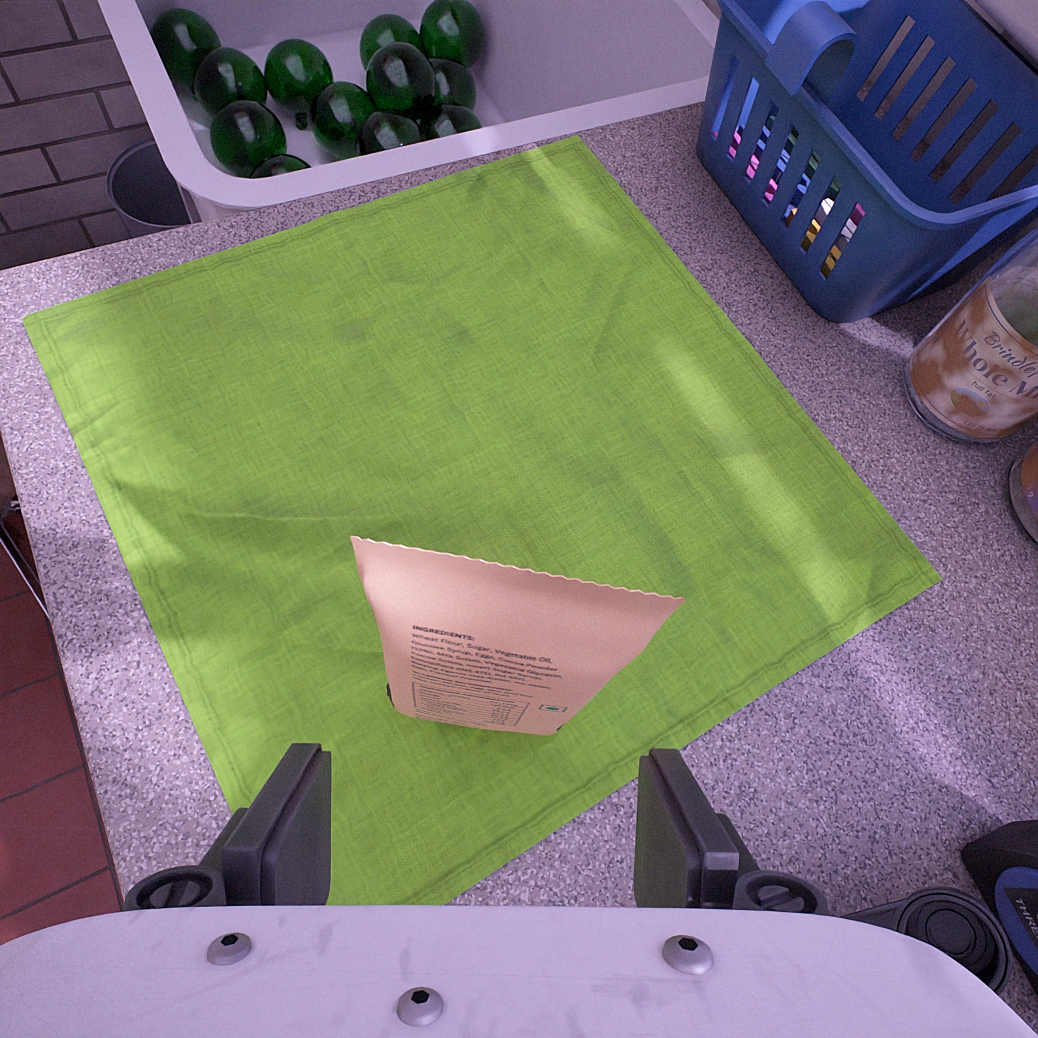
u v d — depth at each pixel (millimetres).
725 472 398
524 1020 60
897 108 489
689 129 513
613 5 697
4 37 1076
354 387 391
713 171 488
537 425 396
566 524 373
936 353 406
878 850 327
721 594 368
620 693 340
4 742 1120
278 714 318
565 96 815
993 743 354
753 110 430
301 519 357
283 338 399
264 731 315
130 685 317
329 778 143
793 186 425
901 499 406
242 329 398
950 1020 63
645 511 382
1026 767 351
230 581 339
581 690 208
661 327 434
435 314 418
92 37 1127
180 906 97
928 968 69
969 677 367
